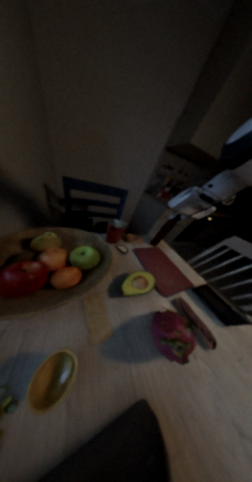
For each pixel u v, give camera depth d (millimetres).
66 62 563
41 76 576
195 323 228
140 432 103
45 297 190
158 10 520
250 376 188
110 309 225
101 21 508
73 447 108
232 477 115
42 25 483
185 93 757
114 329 198
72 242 339
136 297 262
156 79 678
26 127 447
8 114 340
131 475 78
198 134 739
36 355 152
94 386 142
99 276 219
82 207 1262
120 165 1013
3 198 326
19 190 408
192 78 712
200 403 151
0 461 97
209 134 756
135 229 1463
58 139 776
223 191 274
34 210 539
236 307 245
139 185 1225
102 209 1356
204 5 538
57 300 172
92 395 136
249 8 495
